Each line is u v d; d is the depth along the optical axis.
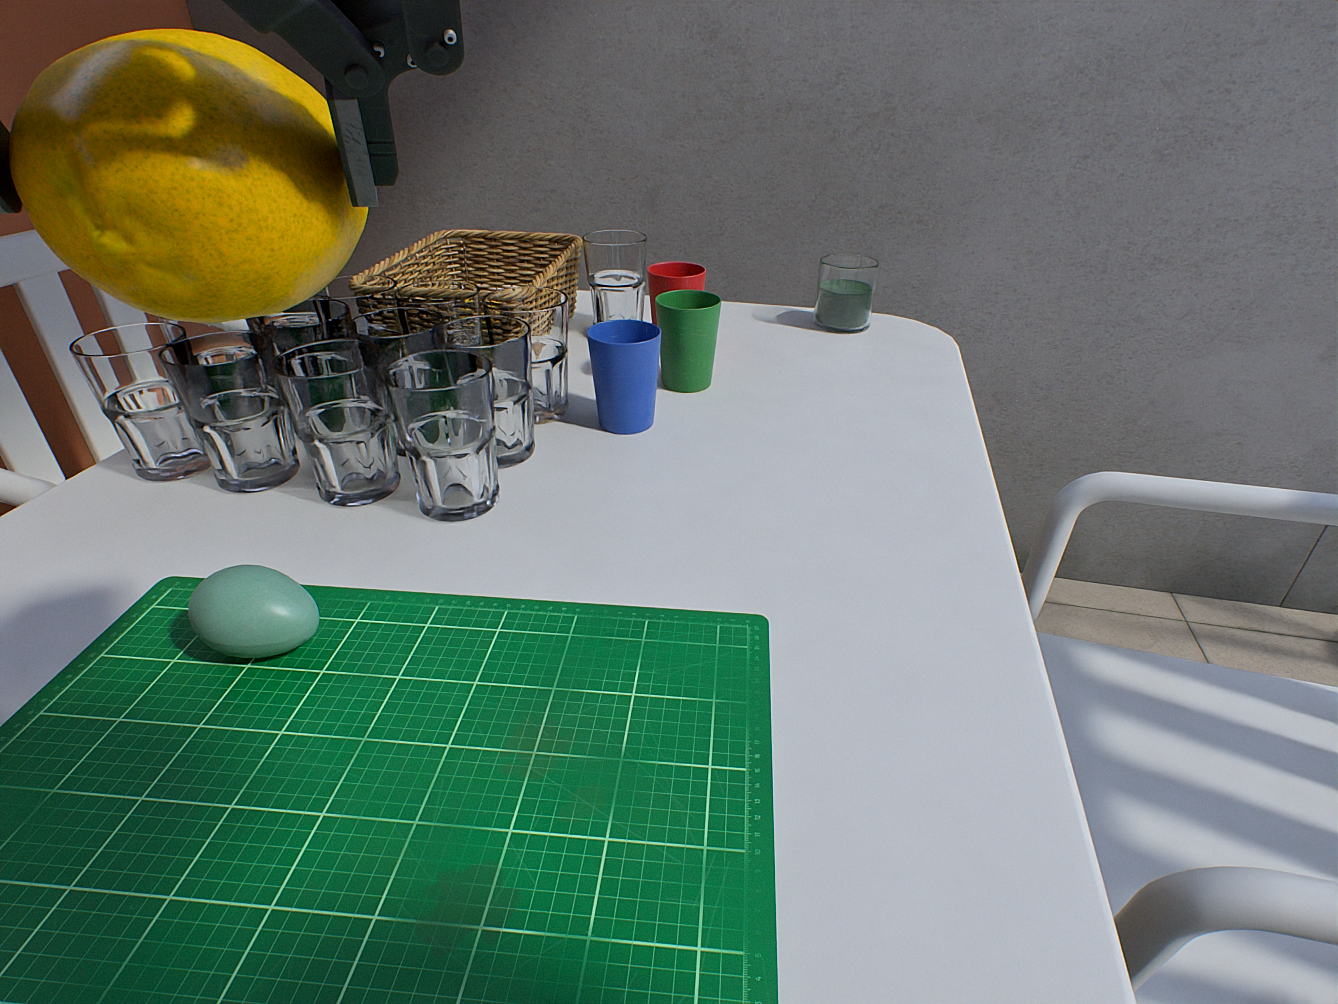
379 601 0.538
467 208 1.599
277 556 0.588
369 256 1.709
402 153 1.567
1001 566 0.586
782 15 1.296
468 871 0.366
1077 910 0.356
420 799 0.400
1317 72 1.183
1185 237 1.340
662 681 0.475
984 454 0.745
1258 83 1.206
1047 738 0.443
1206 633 1.602
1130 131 1.276
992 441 1.618
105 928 0.341
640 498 0.667
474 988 0.321
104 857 0.370
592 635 0.510
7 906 0.349
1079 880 0.368
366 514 0.641
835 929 0.347
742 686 0.472
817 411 0.825
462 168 1.556
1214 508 0.832
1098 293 1.419
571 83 1.426
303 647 0.498
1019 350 1.506
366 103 0.182
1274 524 1.580
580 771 0.416
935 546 0.609
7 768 0.414
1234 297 1.373
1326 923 0.431
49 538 0.606
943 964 0.334
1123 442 1.558
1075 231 1.373
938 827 0.392
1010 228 1.393
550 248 1.066
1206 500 0.828
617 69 1.396
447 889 0.358
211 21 1.510
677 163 1.460
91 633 0.512
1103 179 1.321
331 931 0.341
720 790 0.407
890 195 1.408
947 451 0.748
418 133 1.538
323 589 0.549
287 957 0.331
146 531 0.616
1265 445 1.499
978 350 1.523
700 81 1.377
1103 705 0.852
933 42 1.270
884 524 0.635
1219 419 1.492
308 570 0.573
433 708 0.454
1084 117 1.279
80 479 0.685
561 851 0.376
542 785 0.408
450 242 1.077
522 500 0.662
